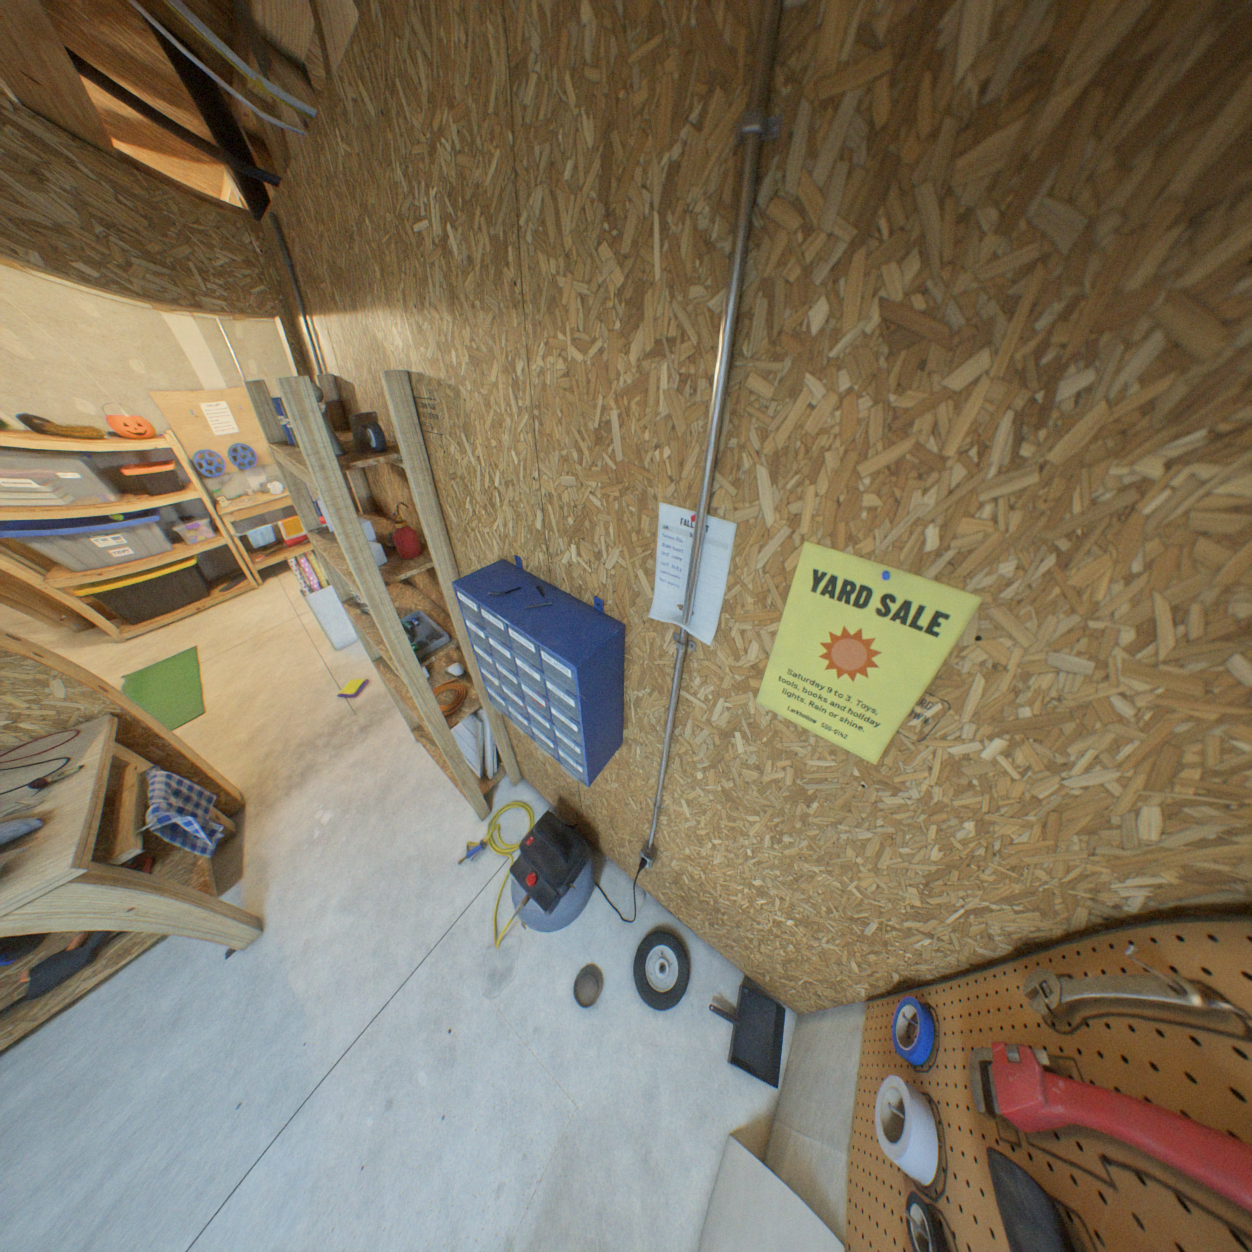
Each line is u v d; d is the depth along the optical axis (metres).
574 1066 1.011
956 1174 0.389
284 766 1.686
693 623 0.572
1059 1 0.160
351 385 1.002
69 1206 0.734
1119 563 0.238
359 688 2.171
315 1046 0.919
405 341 0.712
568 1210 0.755
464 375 0.643
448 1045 1.001
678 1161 0.849
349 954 1.140
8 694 0.841
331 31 0.602
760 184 0.274
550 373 0.519
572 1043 1.060
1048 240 0.191
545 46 0.300
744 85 0.241
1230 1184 0.238
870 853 0.571
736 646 0.547
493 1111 0.893
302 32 0.708
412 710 1.352
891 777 0.479
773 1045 1.082
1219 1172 0.241
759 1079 0.998
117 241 0.768
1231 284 0.164
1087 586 0.259
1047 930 0.416
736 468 0.419
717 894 1.032
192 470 2.502
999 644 0.327
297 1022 0.953
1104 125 0.164
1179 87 0.154
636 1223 0.748
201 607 2.618
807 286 0.294
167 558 2.316
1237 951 0.267
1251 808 0.246
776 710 0.549
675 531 0.516
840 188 0.245
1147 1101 0.281
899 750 0.453
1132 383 0.195
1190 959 0.284
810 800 0.602
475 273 0.510
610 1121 0.911
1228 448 0.184
